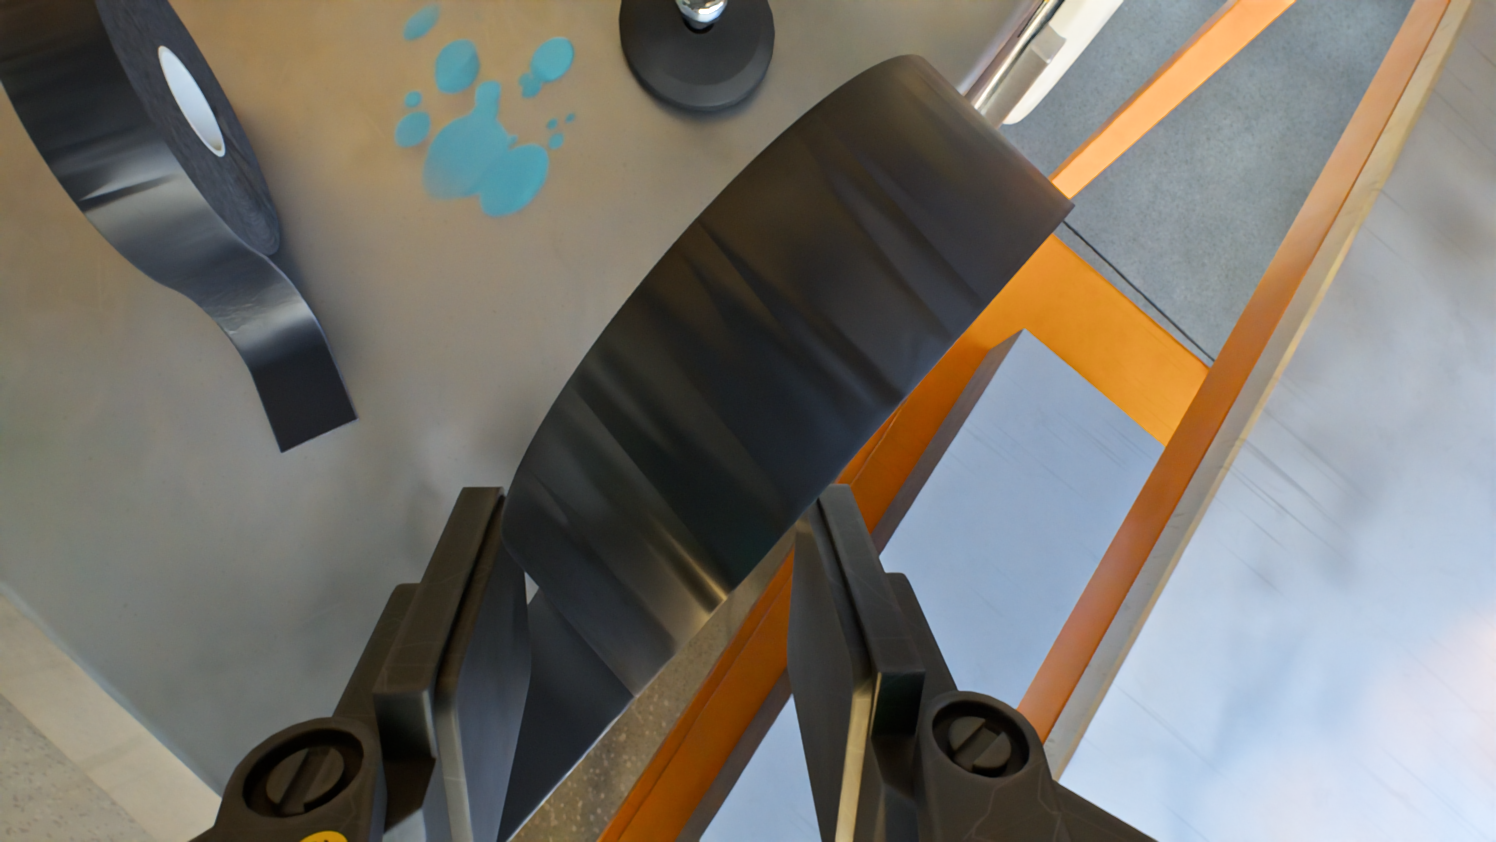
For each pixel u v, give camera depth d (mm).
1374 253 280
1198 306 1289
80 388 249
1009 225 79
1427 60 308
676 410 74
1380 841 249
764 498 73
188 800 653
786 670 953
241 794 67
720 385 73
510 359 269
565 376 270
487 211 275
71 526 244
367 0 280
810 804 853
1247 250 1317
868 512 1011
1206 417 295
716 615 1115
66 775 536
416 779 76
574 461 79
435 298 268
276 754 72
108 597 242
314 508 254
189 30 270
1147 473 961
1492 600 267
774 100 295
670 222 283
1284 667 253
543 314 272
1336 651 256
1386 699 256
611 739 1073
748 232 74
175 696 241
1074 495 944
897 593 105
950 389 1050
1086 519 942
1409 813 252
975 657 900
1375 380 273
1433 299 281
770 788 849
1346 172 316
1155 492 294
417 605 85
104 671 239
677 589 78
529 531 88
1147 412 1084
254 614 247
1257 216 1329
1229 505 259
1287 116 1365
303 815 66
